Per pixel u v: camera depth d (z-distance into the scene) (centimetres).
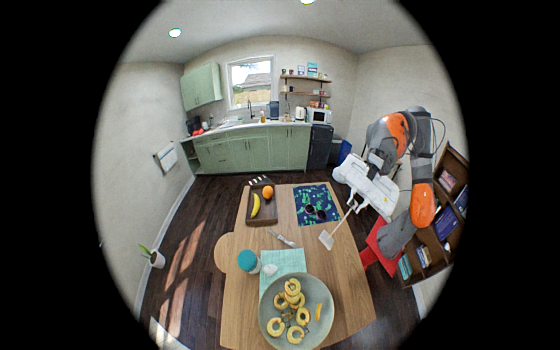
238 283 31.3
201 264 82.8
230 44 108.7
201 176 208.8
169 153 118.0
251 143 169.9
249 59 136.8
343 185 182.0
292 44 120.0
